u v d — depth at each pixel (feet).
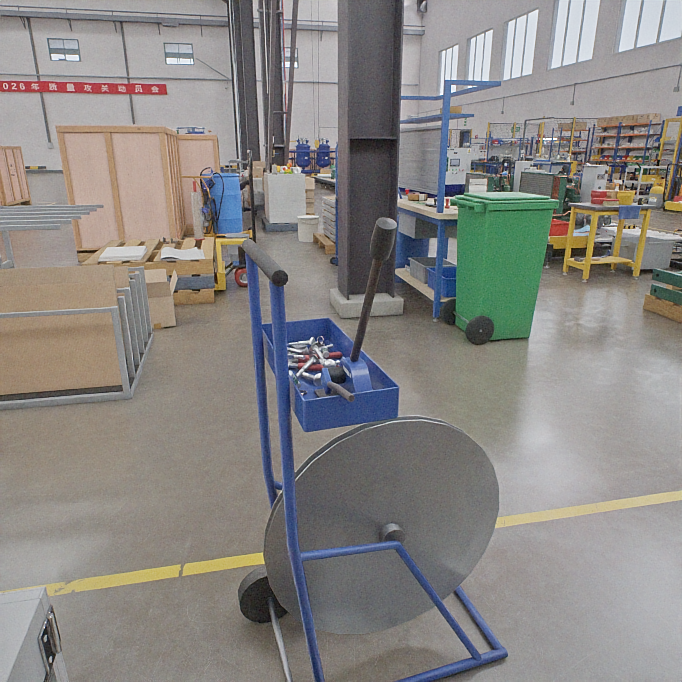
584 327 12.779
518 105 71.736
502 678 4.288
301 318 13.448
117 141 19.118
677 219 32.731
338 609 4.245
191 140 25.256
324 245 23.046
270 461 4.116
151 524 6.048
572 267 19.316
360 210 13.322
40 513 6.230
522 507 6.340
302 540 3.911
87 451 7.511
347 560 4.109
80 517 6.163
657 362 10.674
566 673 4.329
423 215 13.481
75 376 9.129
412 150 13.918
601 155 55.075
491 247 10.972
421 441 3.960
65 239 25.286
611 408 8.771
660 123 48.640
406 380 9.833
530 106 69.001
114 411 8.661
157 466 7.156
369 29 12.008
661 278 13.605
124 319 9.253
